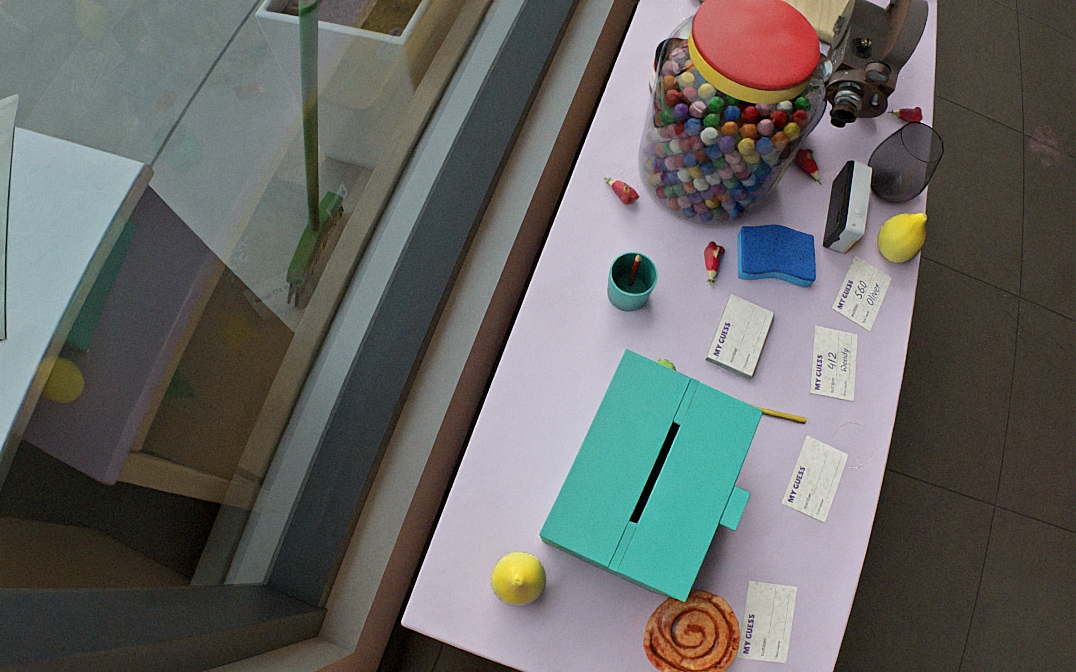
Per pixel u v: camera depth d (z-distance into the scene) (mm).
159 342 837
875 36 804
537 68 1287
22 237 665
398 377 1105
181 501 1003
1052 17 1979
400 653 1427
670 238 878
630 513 624
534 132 1293
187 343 903
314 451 1072
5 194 681
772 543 759
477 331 1173
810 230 879
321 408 1138
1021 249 1692
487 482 790
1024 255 1687
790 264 835
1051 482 1492
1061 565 1426
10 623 403
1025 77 1885
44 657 383
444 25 1382
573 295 857
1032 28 1957
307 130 1060
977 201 1740
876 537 1475
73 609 501
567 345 838
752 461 789
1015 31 1949
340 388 1148
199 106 1886
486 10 1387
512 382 825
